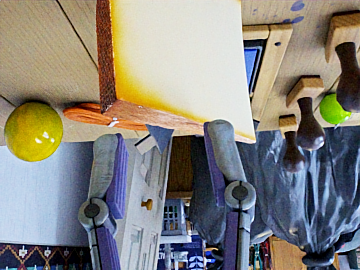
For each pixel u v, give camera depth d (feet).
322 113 1.400
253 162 2.424
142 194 3.184
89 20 0.923
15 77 1.197
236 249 0.391
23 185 2.335
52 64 1.128
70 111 1.371
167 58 0.614
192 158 3.961
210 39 0.713
